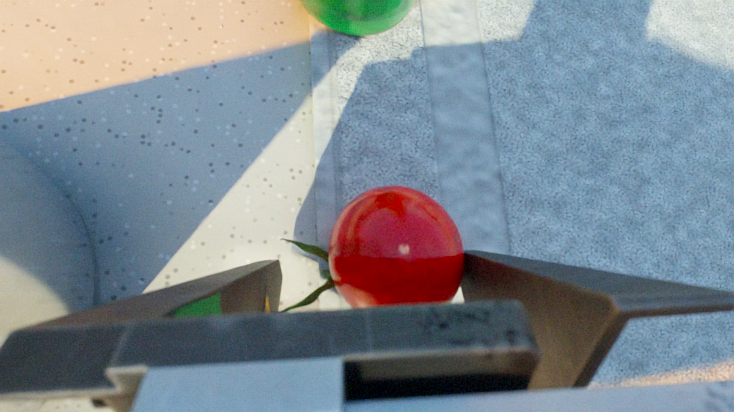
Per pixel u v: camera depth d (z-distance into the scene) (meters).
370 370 0.052
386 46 0.201
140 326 0.053
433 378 0.054
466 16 0.215
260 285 0.124
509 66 0.213
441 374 0.053
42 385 0.052
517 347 0.050
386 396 0.056
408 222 0.129
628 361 0.188
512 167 0.200
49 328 0.058
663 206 0.212
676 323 0.198
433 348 0.050
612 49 0.230
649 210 0.210
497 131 0.203
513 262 0.109
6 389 0.052
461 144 0.197
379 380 0.053
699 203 0.217
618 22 0.236
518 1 0.225
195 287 0.090
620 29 0.235
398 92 0.197
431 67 0.204
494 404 0.050
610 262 0.198
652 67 0.233
